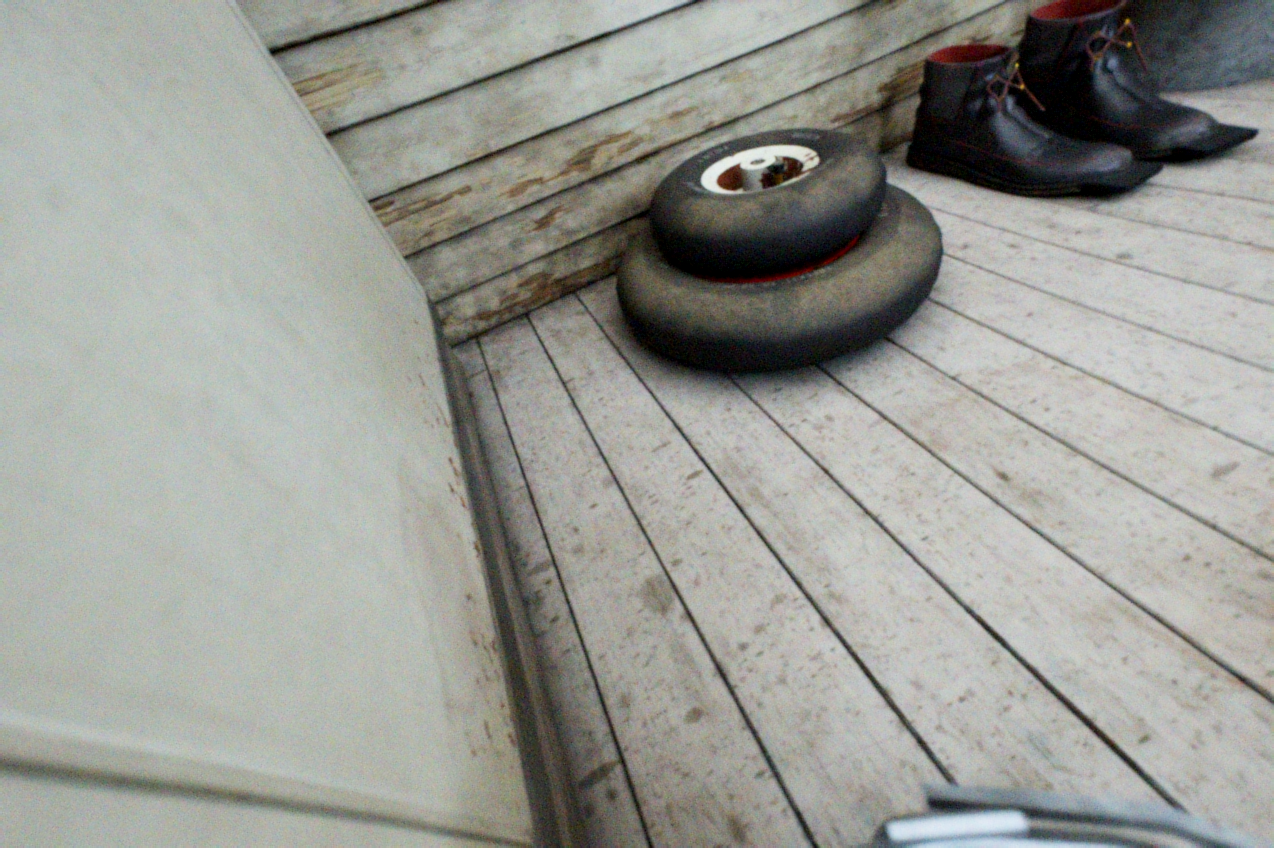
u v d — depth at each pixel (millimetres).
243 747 98
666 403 541
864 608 344
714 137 730
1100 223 585
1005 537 356
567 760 321
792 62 712
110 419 105
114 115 164
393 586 180
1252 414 382
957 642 317
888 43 756
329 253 302
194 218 175
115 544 94
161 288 140
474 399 631
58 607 81
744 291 492
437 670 182
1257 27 684
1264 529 328
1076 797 102
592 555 426
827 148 520
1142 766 264
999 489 383
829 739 297
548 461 520
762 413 497
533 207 679
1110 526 347
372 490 202
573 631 382
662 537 423
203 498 117
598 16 580
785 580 371
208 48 283
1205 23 703
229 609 109
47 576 82
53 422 95
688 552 407
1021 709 288
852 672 319
